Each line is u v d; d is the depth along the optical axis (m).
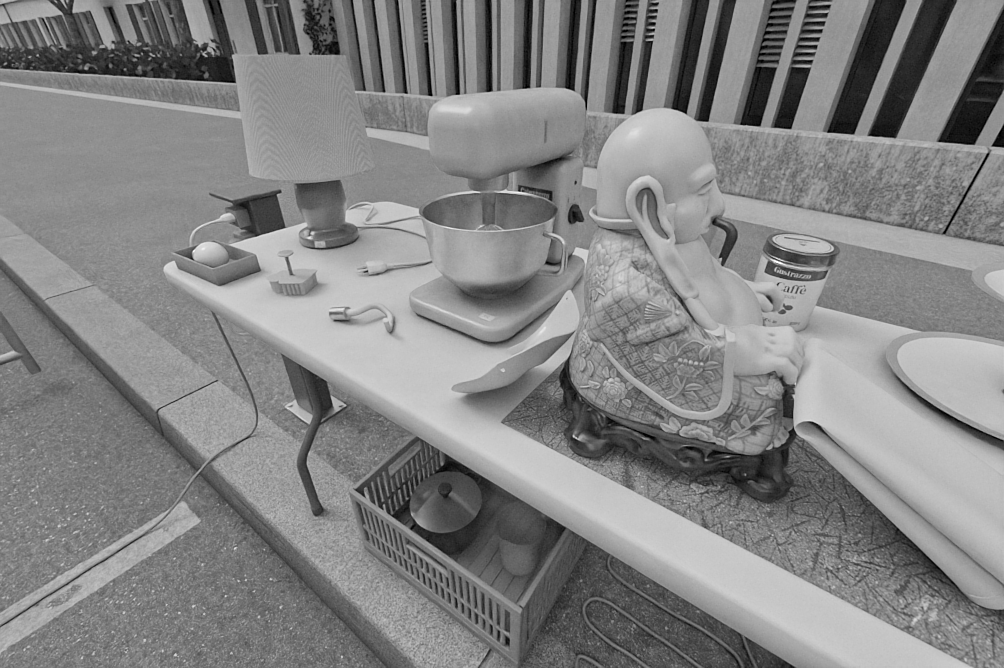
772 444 0.387
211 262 0.819
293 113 0.783
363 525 1.084
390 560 1.080
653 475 0.442
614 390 0.411
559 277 0.764
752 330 0.374
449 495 1.147
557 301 0.734
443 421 0.510
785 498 0.419
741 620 0.349
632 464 0.454
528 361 0.481
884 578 0.355
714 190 0.373
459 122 0.536
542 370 0.593
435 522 1.093
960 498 0.306
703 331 0.365
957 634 0.321
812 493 0.424
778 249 0.636
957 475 0.332
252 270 0.853
